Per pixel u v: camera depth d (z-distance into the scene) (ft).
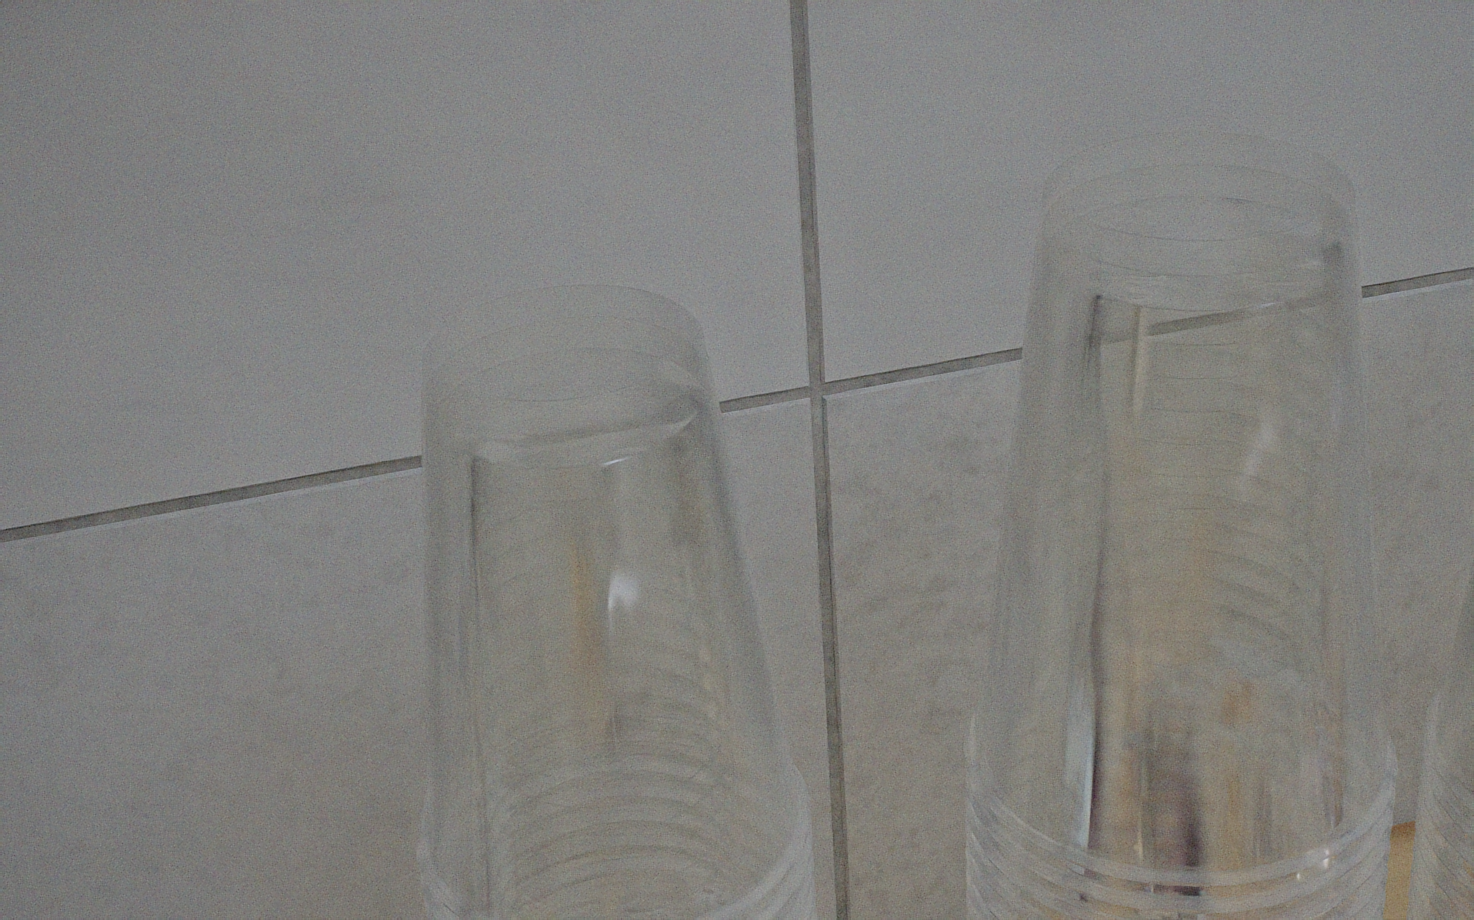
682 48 1.607
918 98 1.672
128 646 1.700
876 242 1.715
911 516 1.832
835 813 1.952
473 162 1.604
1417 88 1.780
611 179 1.637
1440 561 2.000
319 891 1.843
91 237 1.556
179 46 1.514
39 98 1.505
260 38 1.526
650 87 1.614
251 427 1.648
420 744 1.806
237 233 1.581
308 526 1.695
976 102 1.685
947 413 1.798
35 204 1.536
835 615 1.857
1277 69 1.740
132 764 1.745
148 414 1.623
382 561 1.724
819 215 1.693
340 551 1.711
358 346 1.642
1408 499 1.959
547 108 1.600
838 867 1.979
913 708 1.919
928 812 1.973
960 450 1.817
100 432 1.620
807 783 1.926
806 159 1.673
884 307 1.742
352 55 1.547
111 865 1.780
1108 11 1.681
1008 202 1.730
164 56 1.515
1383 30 1.749
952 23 1.652
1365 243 1.831
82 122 1.520
